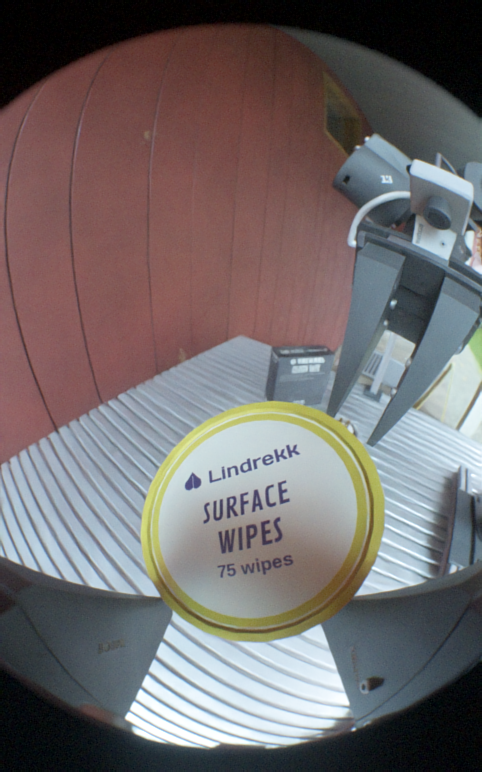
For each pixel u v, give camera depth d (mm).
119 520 372
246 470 104
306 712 110
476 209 103
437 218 80
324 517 79
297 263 1342
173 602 76
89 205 426
